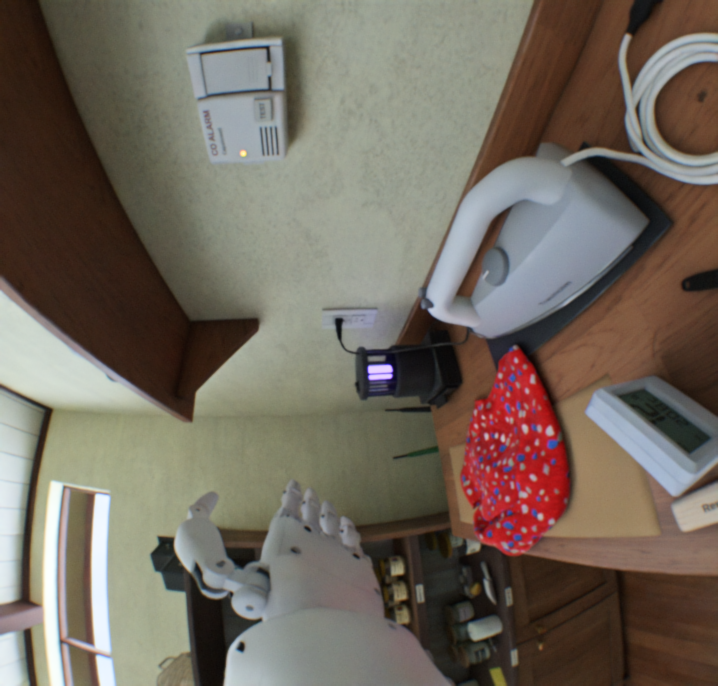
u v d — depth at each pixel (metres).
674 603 0.389
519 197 0.178
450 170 0.319
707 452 0.082
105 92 0.178
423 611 0.661
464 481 0.466
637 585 0.559
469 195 0.197
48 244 0.186
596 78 0.158
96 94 0.176
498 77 0.212
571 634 0.533
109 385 0.837
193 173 0.289
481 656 0.596
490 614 0.673
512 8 0.146
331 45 0.189
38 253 0.174
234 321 0.561
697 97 0.081
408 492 1.124
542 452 0.275
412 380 0.532
